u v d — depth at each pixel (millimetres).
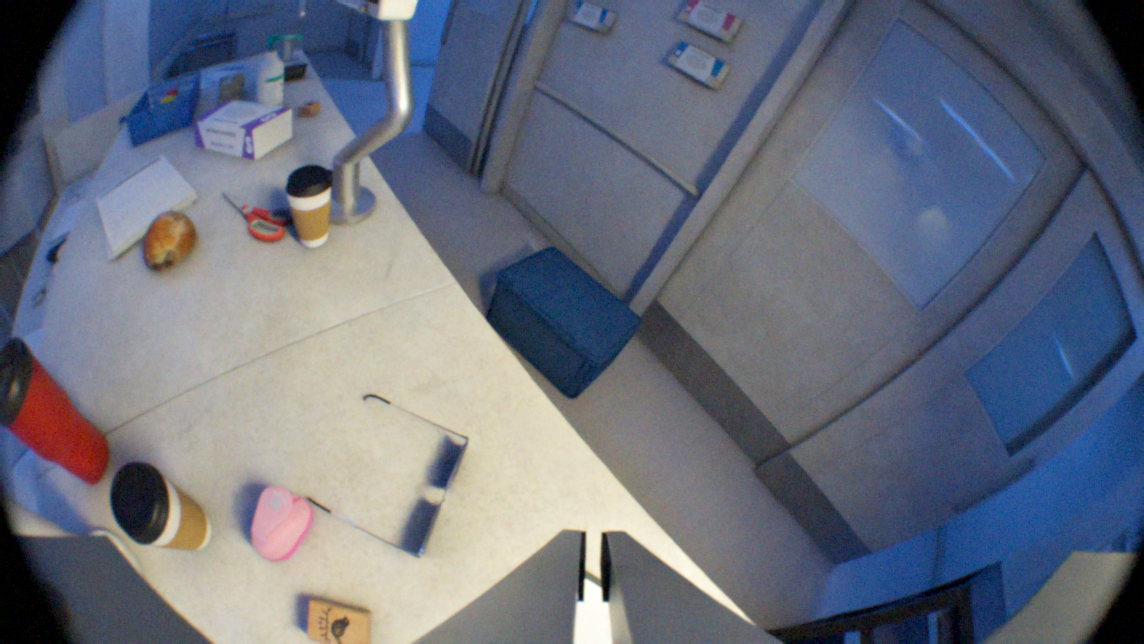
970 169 714
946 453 1000
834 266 1247
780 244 1383
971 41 470
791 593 1379
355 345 377
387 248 483
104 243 239
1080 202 337
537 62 1839
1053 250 496
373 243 479
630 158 1772
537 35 1669
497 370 432
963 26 448
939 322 977
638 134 1684
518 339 1730
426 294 460
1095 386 374
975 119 619
